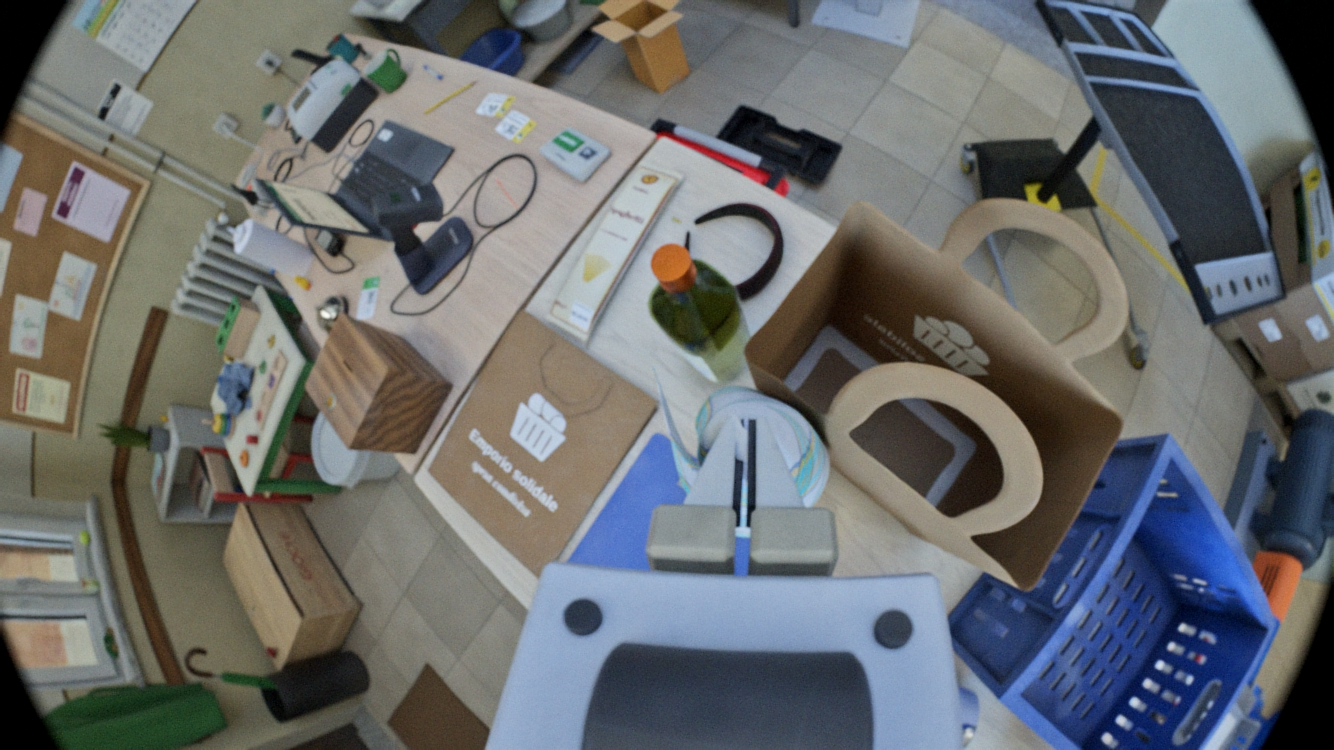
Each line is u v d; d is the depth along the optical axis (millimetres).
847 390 248
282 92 1183
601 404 638
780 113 1489
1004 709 429
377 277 822
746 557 565
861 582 64
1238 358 829
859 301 462
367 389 586
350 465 1379
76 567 758
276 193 695
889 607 60
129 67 577
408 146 860
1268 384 703
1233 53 401
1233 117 574
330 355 622
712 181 668
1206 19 419
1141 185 491
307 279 901
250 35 920
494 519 652
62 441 840
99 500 1021
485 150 804
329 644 1494
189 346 1375
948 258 282
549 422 654
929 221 1296
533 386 669
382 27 1291
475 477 671
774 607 64
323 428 1489
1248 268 391
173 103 819
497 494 657
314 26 1107
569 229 716
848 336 578
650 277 666
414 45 1513
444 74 904
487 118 823
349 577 1640
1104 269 168
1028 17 1277
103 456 1080
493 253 748
